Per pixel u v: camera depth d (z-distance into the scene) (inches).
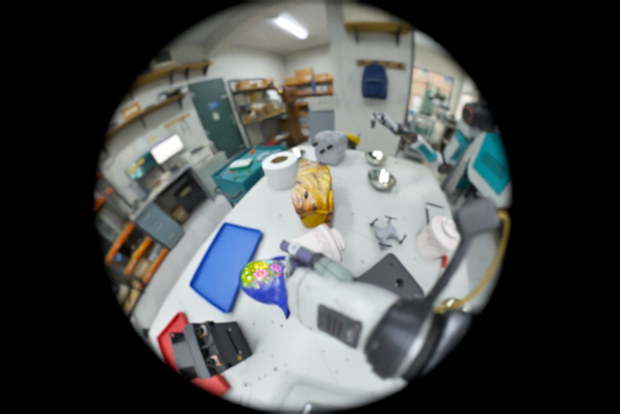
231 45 48.93
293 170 18.95
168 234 45.71
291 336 7.17
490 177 5.10
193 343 3.13
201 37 24.80
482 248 22.86
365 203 16.17
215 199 75.13
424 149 16.36
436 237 7.74
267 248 13.52
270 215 16.95
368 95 38.52
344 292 3.06
